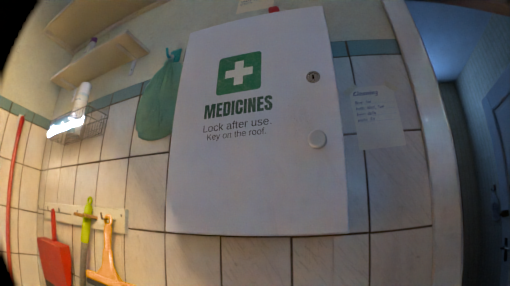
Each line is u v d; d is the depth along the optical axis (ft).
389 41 1.843
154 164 2.105
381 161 1.650
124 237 2.024
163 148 2.115
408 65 1.706
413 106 1.676
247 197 1.355
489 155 5.692
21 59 2.141
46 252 2.030
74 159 2.494
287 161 1.349
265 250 1.700
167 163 2.071
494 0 1.789
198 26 2.424
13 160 2.084
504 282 3.192
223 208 1.373
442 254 1.345
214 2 2.485
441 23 4.889
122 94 2.477
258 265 1.685
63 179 2.495
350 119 1.773
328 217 1.229
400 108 1.699
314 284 1.564
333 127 1.332
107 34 3.045
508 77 3.047
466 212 6.513
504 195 3.690
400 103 1.707
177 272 1.814
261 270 1.671
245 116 1.475
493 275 4.892
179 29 2.500
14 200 2.162
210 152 1.475
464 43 5.375
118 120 2.385
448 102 7.477
